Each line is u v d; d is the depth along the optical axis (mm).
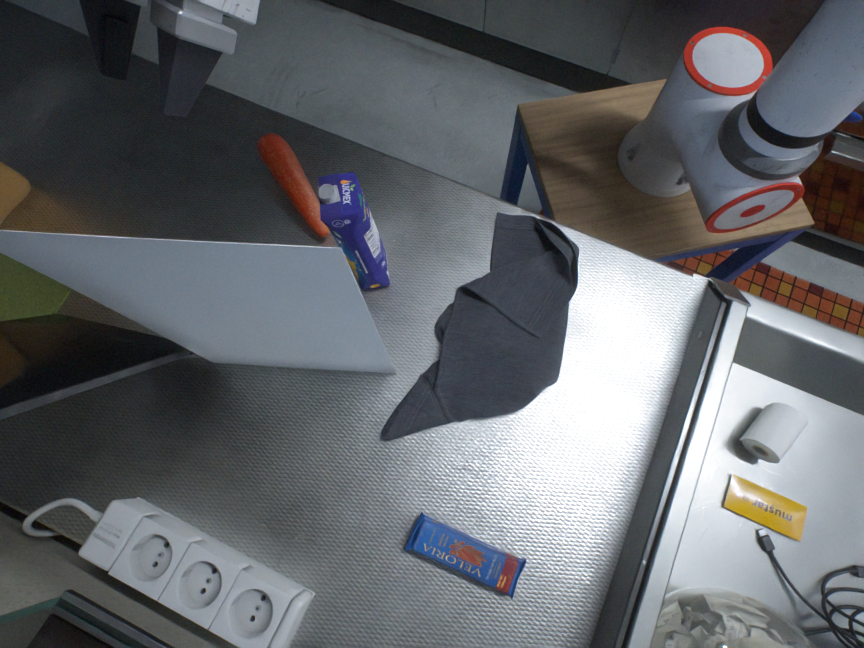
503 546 479
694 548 520
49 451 508
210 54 253
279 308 346
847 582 510
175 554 438
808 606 491
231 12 249
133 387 529
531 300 549
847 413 565
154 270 292
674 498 441
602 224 802
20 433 513
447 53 1694
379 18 1745
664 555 427
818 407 567
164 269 290
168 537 443
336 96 1636
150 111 644
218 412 520
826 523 528
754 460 548
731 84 626
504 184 1100
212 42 245
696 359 502
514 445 510
